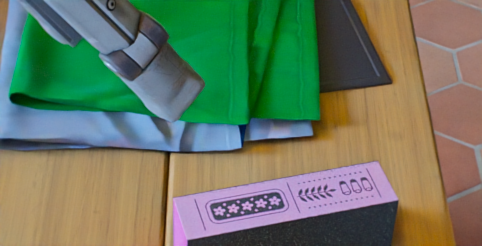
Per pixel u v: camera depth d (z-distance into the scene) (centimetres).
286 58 60.9
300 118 57.4
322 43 62.6
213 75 59.0
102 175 54.9
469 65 203.9
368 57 61.8
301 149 56.6
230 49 60.7
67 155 55.8
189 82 33.9
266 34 62.1
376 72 60.9
